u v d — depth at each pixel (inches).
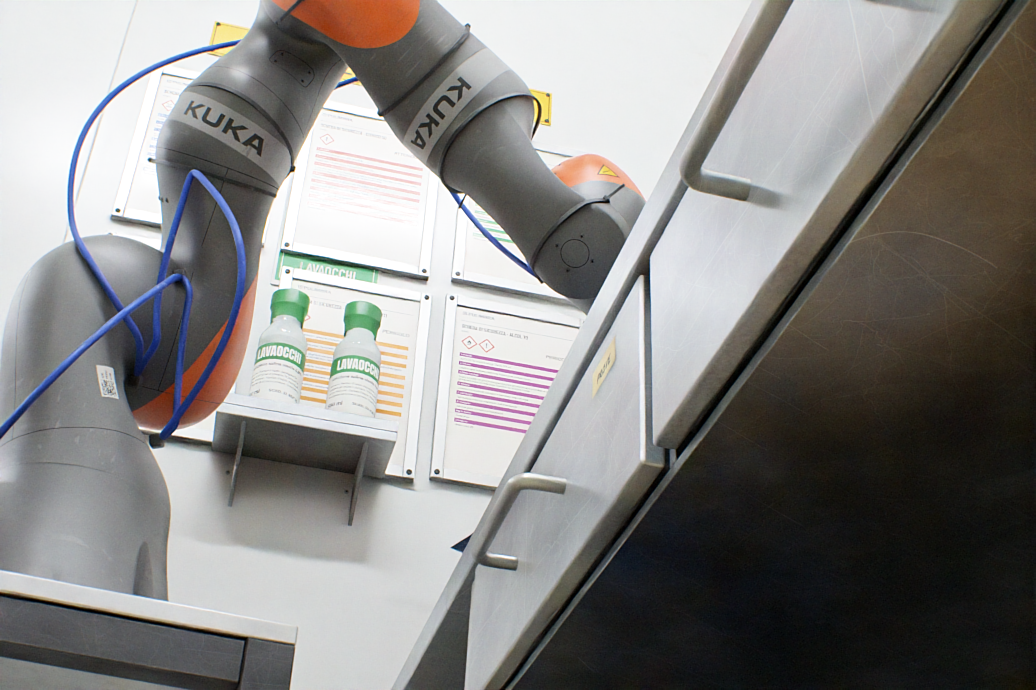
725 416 27.73
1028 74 19.25
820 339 25.20
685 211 30.51
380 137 87.69
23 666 42.44
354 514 73.05
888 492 30.12
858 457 28.86
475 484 75.42
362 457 71.38
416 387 77.79
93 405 46.57
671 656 39.27
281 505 72.27
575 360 38.17
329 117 87.55
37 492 44.43
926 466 29.03
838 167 22.18
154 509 46.67
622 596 35.77
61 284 48.38
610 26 99.64
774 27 22.69
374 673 68.50
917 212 21.97
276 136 51.99
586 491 34.96
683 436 29.44
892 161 22.01
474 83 51.84
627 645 38.71
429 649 56.62
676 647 38.65
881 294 23.91
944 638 37.10
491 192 51.41
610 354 34.93
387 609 70.55
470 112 51.68
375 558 71.96
